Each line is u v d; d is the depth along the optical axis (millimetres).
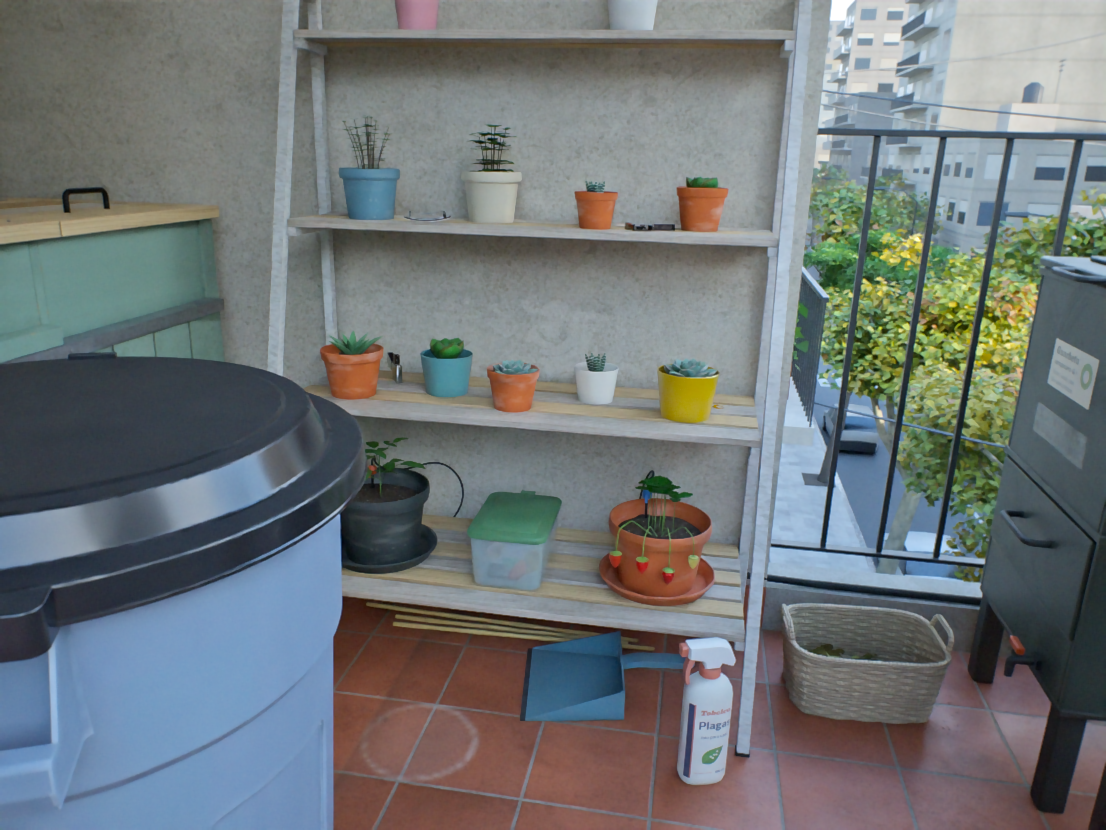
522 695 1579
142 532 602
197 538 609
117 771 627
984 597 1627
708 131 1555
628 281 1660
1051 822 1309
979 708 1578
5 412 761
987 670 1646
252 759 729
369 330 1787
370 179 1506
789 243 1374
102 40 1708
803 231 1576
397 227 1491
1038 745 1481
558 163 1619
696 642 1313
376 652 1705
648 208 1614
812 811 1319
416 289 1742
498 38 1437
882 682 1495
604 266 1660
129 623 602
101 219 1356
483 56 1587
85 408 778
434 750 1431
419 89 1625
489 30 1435
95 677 598
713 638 1323
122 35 1698
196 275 1658
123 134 1758
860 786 1374
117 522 593
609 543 1753
